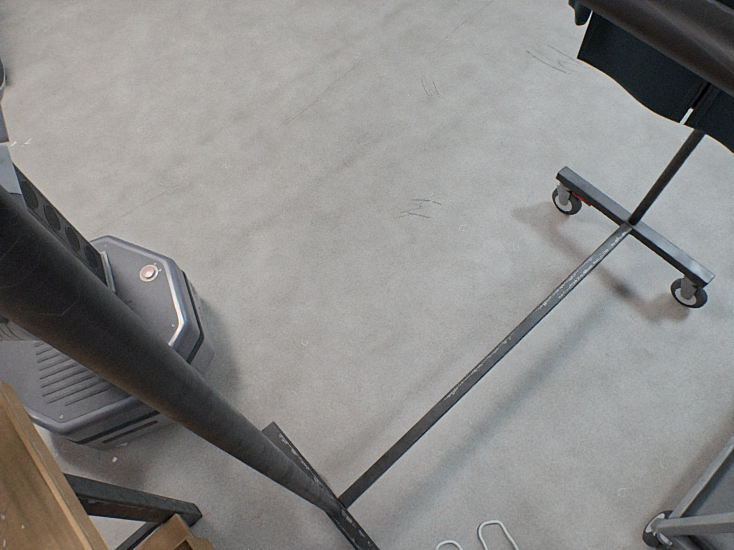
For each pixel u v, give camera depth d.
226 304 1.623
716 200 1.710
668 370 1.474
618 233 1.496
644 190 1.738
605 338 1.523
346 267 1.661
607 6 0.090
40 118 1.998
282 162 1.853
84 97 2.035
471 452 1.402
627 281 1.598
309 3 2.217
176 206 1.791
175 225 1.757
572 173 1.593
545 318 1.558
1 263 0.141
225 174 1.841
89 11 2.261
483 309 1.579
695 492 1.163
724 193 1.721
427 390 1.480
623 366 1.485
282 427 1.452
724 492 1.185
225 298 1.632
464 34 2.095
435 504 1.350
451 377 1.493
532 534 1.310
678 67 0.833
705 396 1.438
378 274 1.645
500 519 1.328
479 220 1.715
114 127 1.960
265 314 1.602
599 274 1.613
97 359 0.200
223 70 2.065
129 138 1.933
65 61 2.130
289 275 1.657
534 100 1.929
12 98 2.052
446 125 1.894
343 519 1.203
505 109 1.915
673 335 1.518
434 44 2.077
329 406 1.472
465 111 1.919
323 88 1.999
